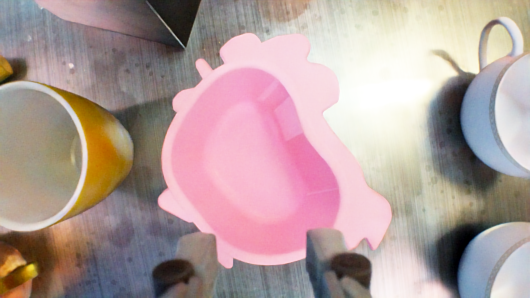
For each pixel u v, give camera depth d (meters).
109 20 0.252
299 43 0.225
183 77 0.290
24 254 0.295
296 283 0.288
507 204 0.282
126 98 0.291
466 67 0.282
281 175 0.278
